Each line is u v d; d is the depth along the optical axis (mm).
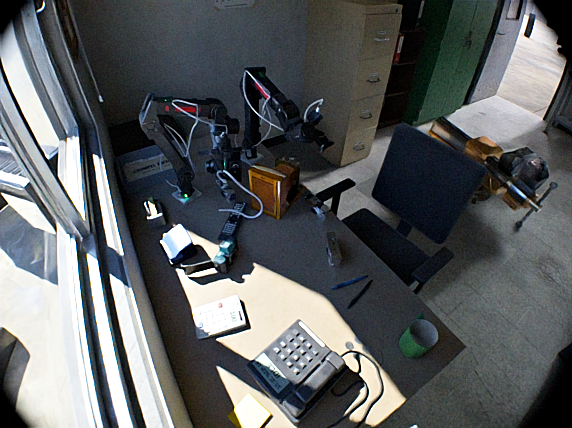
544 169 1842
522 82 4810
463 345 786
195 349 786
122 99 1942
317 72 2413
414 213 1336
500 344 1476
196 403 686
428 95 2993
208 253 1029
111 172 1219
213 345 796
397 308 878
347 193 2405
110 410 469
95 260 709
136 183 1250
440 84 2983
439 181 1177
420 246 1998
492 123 3435
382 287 932
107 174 1060
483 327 1556
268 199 1097
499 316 1600
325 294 914
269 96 1042
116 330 610
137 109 2041
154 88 2013
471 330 1547
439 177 1171
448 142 2481
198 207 1201
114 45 1706
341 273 971
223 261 920
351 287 933
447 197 1171
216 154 1079
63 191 656
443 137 2521
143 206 1203
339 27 2000
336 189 1399
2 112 488
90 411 438
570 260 1877
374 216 1549
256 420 654
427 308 876
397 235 1451
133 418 475
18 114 506
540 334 1495
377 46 1978
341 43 2047
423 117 3203
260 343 802
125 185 1228
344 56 2074
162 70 1964
